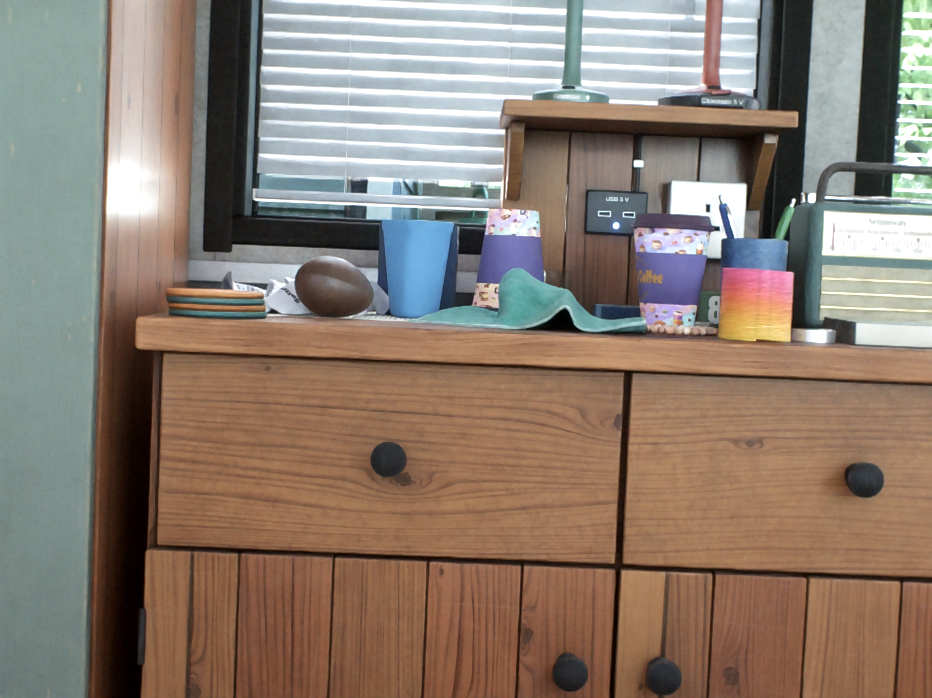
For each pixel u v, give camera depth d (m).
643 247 1.465
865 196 1.595
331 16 1.708
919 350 1.294
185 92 1.631
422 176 1.720
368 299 1.422
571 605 1.319
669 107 1.539
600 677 1.323
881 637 1.321
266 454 1.311
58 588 1.293
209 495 1.313
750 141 1.661
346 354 1.290
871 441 1.312
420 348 1.289
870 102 1.687
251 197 1.748
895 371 1.292
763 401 1.309
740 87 1.715
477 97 1.718
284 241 1.700
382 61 1.714
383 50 1.711
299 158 1.722
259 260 1.698
